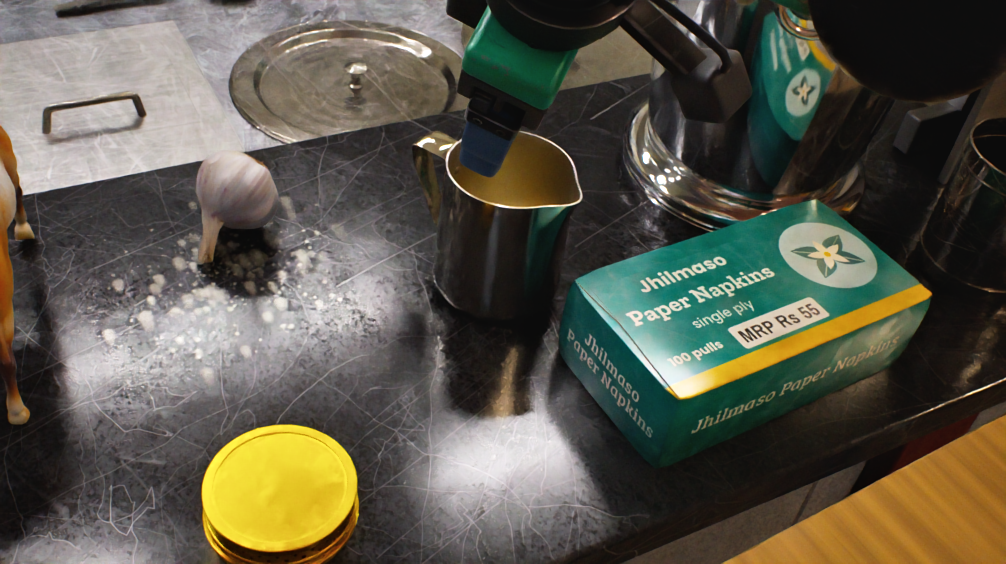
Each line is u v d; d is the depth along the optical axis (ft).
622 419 1.879
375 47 3.815
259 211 2.111
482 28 1.167
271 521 1.607
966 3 0.702
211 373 1.908
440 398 1.919
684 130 2.301
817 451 1.916
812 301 1.933
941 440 3.875
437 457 1.817
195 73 3.509
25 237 2.092
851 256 2.046
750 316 1.884
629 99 2.772
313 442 1.729
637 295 1.896
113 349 1.927
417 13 4.020
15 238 2.124
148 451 1.764
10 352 1.683
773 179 2.273
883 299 1.958
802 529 1.621
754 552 1.580
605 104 2.741
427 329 2.050
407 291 2.126
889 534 1.631
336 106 3.498
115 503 1.681
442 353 2.005
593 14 1.111
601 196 2.436
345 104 3.512
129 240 2.155
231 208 2.086
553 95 1.169
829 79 2.059
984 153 2.310
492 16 1.171
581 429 1.898
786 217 2.122
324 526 1.607
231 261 2.139
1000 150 2.306
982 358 2.152
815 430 1.955
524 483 1.794
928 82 0.745
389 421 1.866
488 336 2.053
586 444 1.873
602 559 1.745
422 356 1.994
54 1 3.808
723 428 1.866
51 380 1.857
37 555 1.598
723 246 2.029
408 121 2.587
